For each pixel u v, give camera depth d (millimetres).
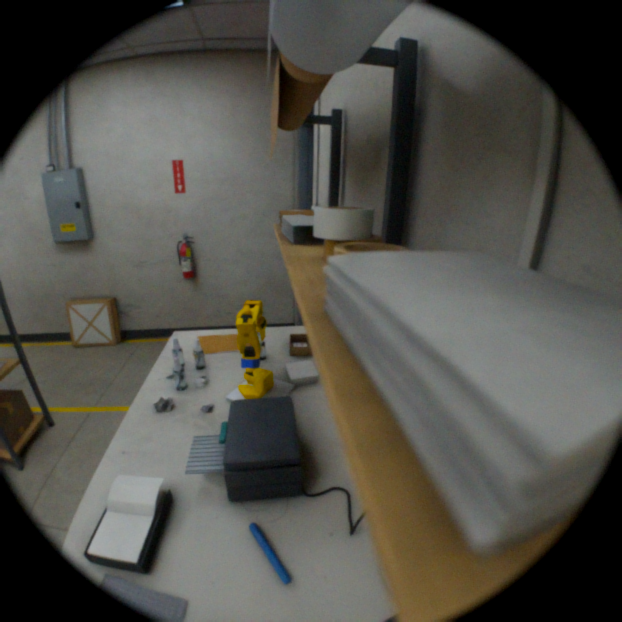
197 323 3217
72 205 2480
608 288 233
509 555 93
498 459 82
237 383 983
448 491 105
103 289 2931
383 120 714
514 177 338
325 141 1388
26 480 1444
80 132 2330
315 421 824
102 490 592
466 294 177
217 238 2889
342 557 492
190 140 2510
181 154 2547
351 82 935
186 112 2412
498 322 138
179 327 3209
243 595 428
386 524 111
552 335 125
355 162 961
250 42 2138
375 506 119
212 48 2206
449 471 113
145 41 1901
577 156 246
